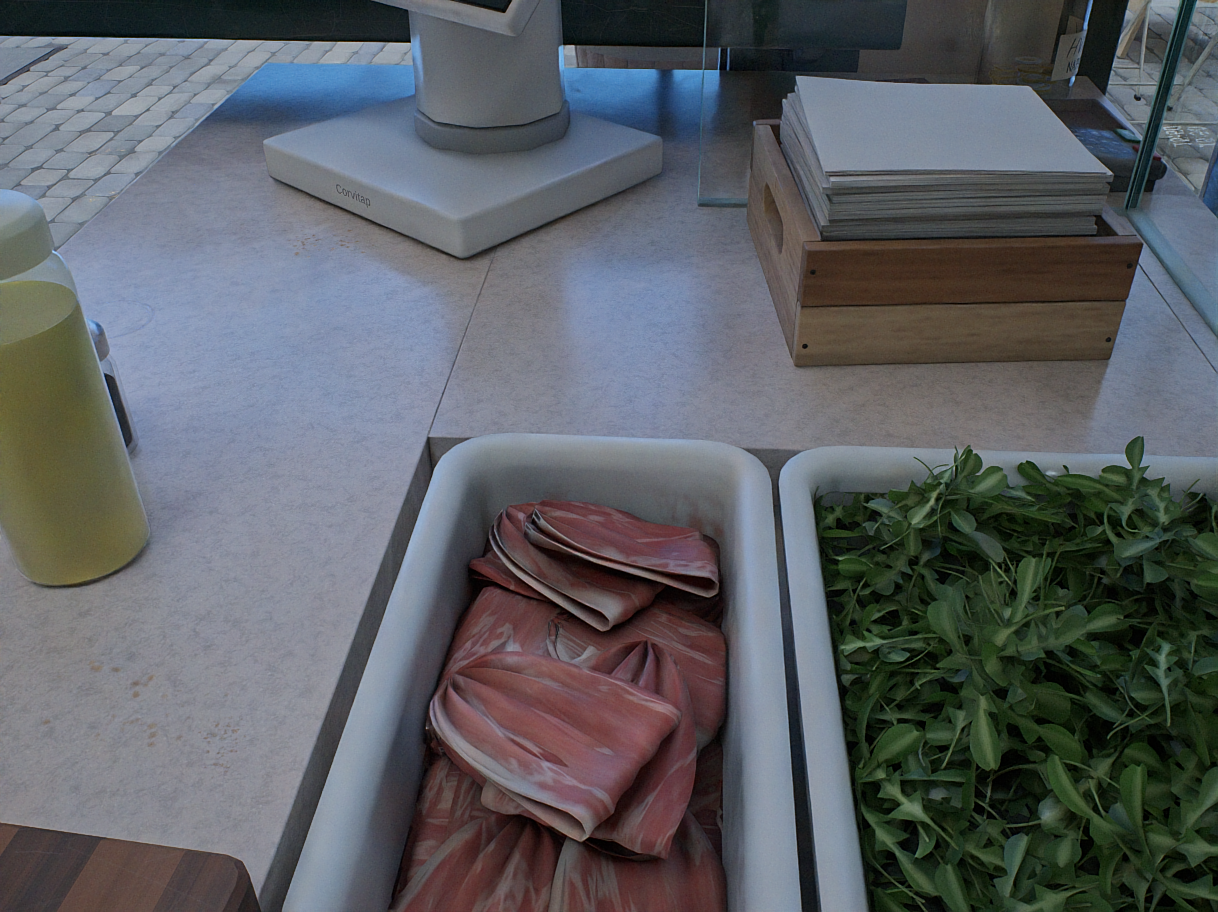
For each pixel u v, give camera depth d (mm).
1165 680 406
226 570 540
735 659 492
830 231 669
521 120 893
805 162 720
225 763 445
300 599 523
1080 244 653
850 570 532
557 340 723
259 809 427
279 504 583
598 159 889
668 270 806
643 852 404
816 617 489
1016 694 414
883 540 541
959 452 589
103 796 432
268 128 1059
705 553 545
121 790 434
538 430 638
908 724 439
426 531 537
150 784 437
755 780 419
